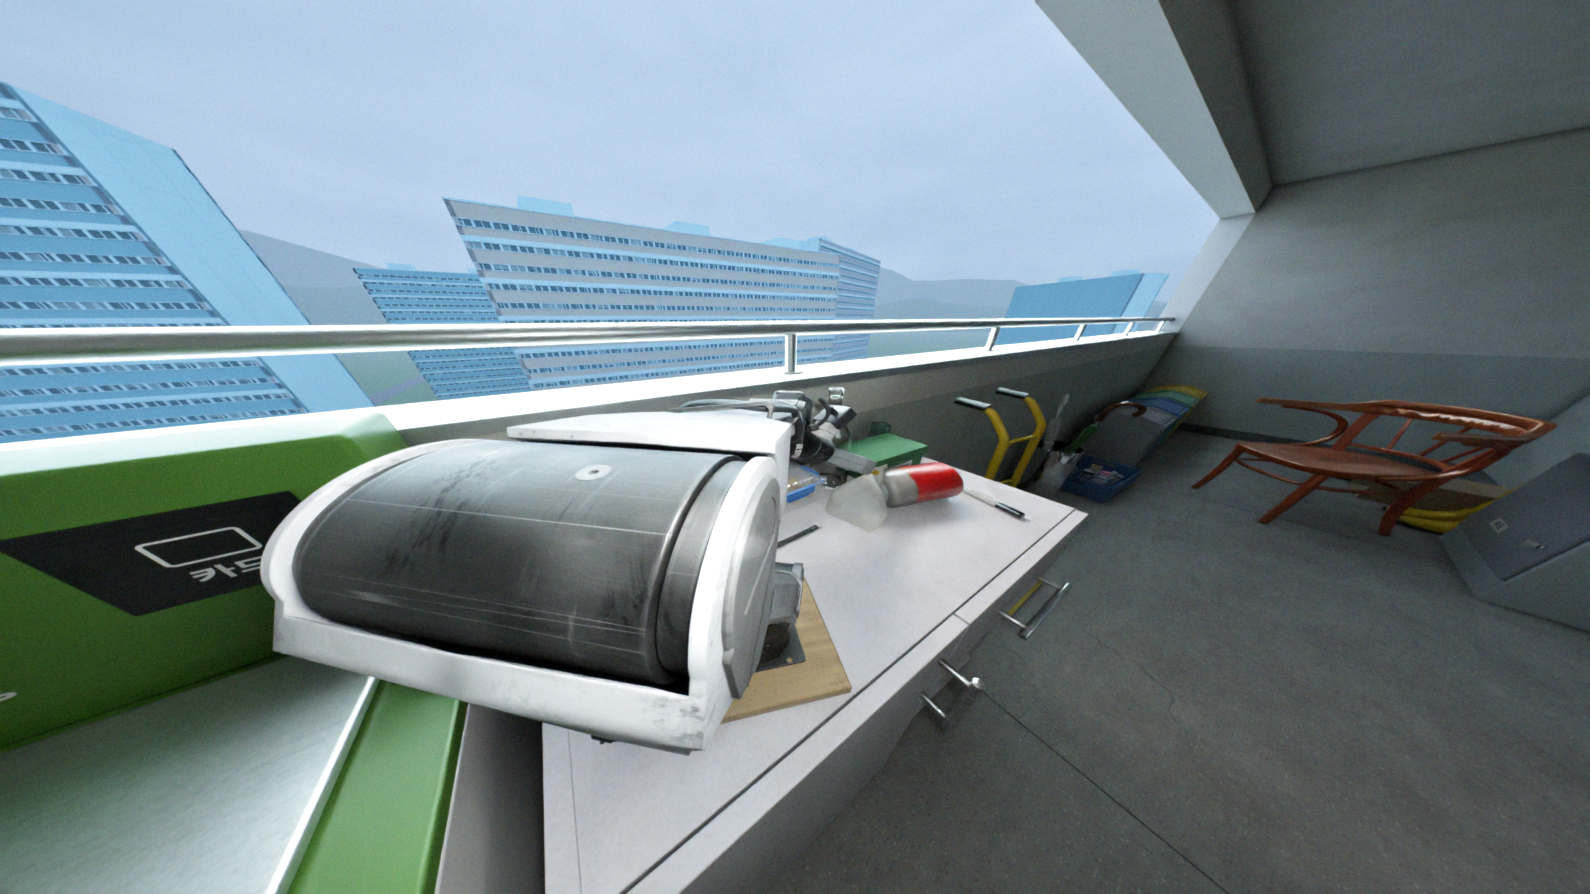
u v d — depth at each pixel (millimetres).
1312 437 2299
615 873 201
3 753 235
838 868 576
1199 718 785
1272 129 1471
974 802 652
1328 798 652
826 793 362
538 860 290
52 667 241
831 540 504
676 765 250
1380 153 1701
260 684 278
